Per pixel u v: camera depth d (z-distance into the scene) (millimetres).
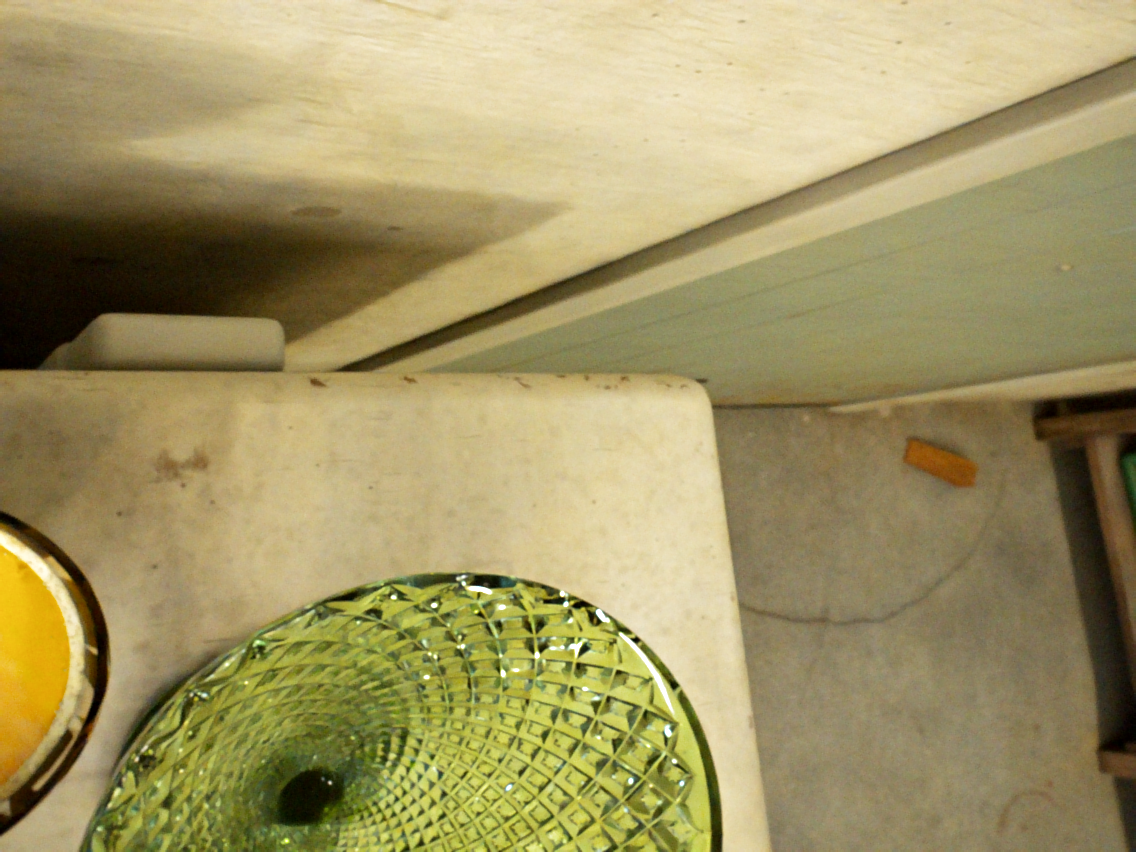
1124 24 326
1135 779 1787
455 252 551
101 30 287
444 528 358
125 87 324
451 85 340
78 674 195
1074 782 1793
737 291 708
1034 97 382
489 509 368
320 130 371
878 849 1541
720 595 412
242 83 327
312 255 538
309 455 339
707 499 419
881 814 1558
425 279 607
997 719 1730
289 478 334
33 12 274
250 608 320
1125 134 399
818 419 1670
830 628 1587
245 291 606
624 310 748
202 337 350
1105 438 1870
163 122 354
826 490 1645
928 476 1773
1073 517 1953
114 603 301
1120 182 508
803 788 1495
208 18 284
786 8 302
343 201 453
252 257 534
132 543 306
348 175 420
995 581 1802
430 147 395
